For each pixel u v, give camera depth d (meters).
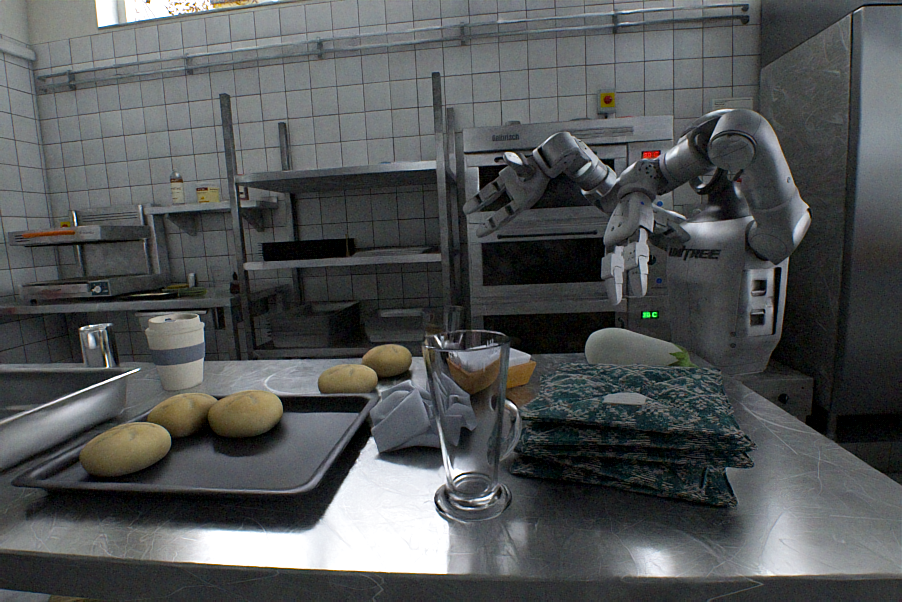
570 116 2.463
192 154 2.700
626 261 0.684
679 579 0.306
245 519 0.399
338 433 0.568
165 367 0.762
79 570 0.354
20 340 2.619
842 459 0.441
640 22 2.311
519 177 0.801
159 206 2.714
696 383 0.497
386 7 2.468
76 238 2.303
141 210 2.635
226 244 2.762
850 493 0.385
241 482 0.458
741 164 0.631
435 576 0.323
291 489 0.409
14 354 2.581
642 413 0.425
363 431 0.576
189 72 2.598
